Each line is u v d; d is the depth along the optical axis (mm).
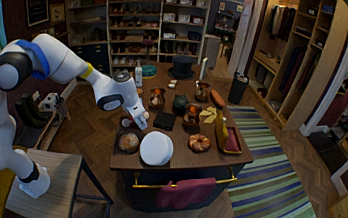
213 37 3382
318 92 1805
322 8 1148
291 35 1904
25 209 370
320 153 1890
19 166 354
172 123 801
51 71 323
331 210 1014
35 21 1145
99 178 1363
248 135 2111
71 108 2130
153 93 844
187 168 639
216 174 760
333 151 1931
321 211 1081
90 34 2360
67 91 2348
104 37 2500
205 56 3585
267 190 1415
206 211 1240
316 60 1667
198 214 1212
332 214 971
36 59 271
